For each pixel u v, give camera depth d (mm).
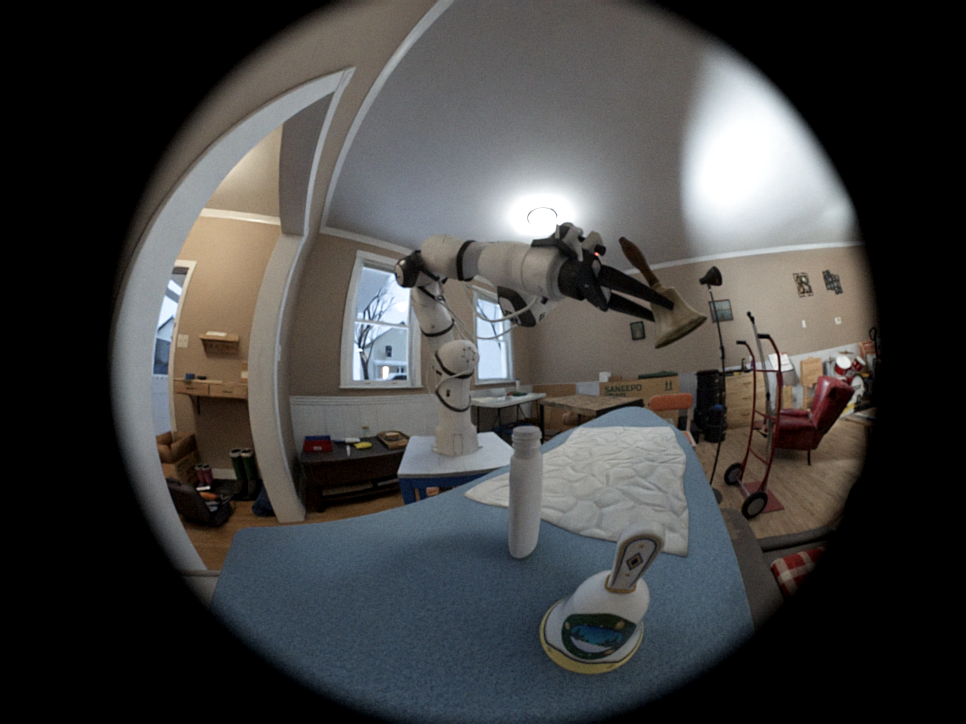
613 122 546
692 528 70
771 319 873
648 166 821
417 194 1392
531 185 1382
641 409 660
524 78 353
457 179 1288
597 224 1832
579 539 127
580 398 2085
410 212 1622
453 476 477
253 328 587
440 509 201
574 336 3561
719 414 1186
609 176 1097
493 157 1066
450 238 458
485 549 130
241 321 764
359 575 63
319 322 1474
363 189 1130
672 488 149
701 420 1565
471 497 236
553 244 238
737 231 888
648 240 1884
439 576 88
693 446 793
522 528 118
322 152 396
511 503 128
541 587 75
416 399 2251
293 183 400
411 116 576
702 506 88
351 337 1800
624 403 1410
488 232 2132
